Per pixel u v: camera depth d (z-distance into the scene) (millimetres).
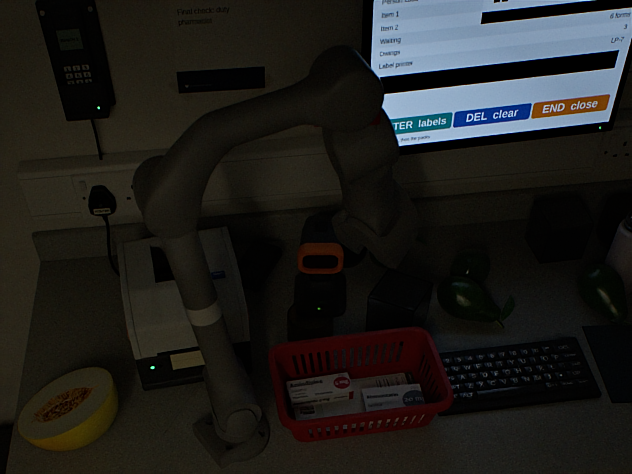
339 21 1199
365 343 1227
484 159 1366
